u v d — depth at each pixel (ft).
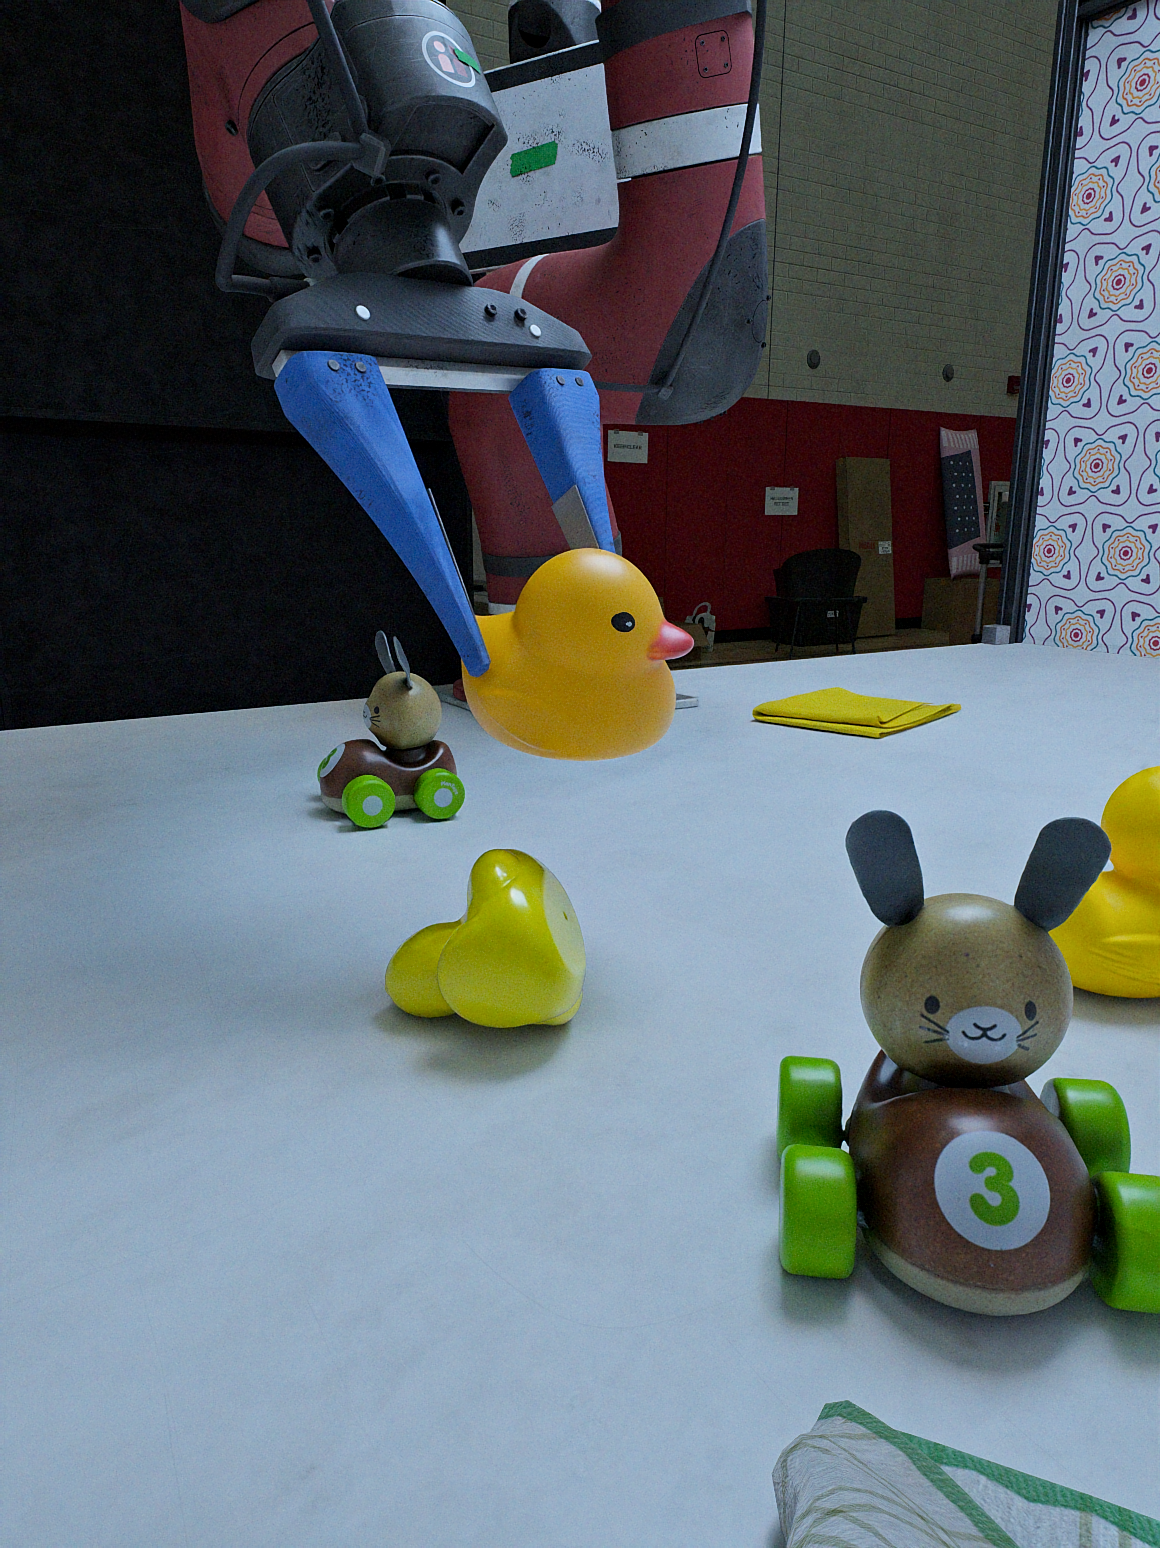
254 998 1.322
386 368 1.312
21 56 7.001
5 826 2.058
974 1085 0.856
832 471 28.787
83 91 7.273
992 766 2.561
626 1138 1.024
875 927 1.553
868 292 28.363
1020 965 0.823
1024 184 30.587
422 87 1.232
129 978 1.379
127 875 1.776
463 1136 1.027
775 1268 0.847
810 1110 0.937
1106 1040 1.217
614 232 2.923
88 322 7.565
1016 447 4.890
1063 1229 0.757
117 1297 0.815
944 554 31.861
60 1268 0.846
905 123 27.799
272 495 8.709
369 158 1.235
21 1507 0.642
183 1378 0.738
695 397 2.623
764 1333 0.779
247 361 8.365
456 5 21.139
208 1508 0.641
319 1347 0.766
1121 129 4.388
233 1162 0.986
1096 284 4.563
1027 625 5.067
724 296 2.477
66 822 2.085
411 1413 0.710
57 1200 0.931
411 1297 0.815
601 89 2.858
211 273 8.058
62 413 7.305
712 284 2.241
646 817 2.122
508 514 3.138
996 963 0.822
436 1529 0.628
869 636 29.812
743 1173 0.970
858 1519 0.499
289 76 1.308
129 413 7.862
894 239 28.447
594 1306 0.806
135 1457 0.676
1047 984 0.827
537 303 2.670
